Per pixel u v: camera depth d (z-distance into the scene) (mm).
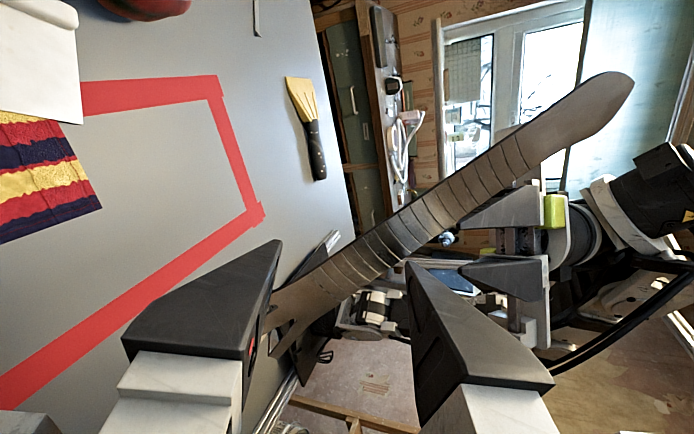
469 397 72
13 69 216
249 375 82
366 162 1296
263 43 487
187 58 356
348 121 1235
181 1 284
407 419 1110
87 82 262
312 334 561
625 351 1184
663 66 1252
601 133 1434
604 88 93
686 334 488
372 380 1279
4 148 214
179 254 345
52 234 240
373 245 112
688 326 500
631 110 1355
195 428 58
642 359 1143
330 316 536
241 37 440
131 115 297
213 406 62
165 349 64
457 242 1868
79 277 257
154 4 264
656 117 1338
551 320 255
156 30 320
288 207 553
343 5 1484
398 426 825
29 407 228
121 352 288
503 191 200
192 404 62
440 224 111
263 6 487
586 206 255
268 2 499
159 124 323
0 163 212
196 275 367
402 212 106
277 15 522
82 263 259
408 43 1466
